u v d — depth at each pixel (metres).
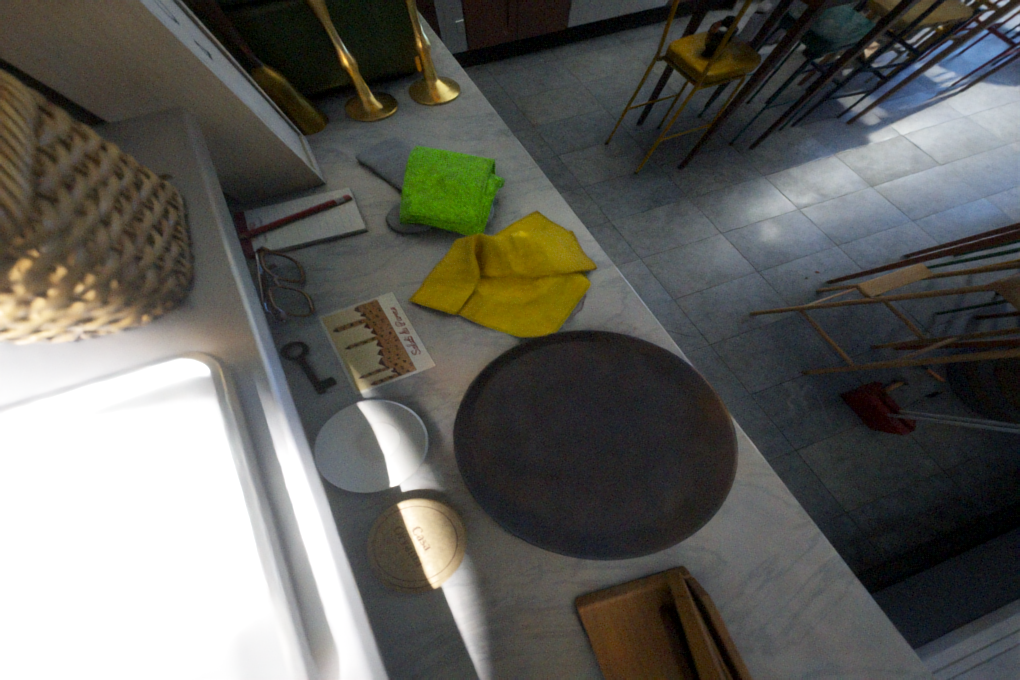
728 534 0.214
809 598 0.202
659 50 1.038
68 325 0.126
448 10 1.349
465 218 0.267
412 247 0.289
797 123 1.481
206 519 0.122
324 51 0.303
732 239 1.306
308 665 0.097
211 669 0.108
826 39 1.020
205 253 0.162
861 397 1.029
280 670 0.107
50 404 0.125
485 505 0.203
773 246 1.294
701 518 0.201
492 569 0.209
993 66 1.630
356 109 0.335
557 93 1.589
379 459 0.224
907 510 0.984
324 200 0.298
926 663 0.636
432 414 0.241
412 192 0.267
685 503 0.214
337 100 0.351
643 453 0.227
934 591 0.783
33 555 0.119
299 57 0.301
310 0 0.240
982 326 1.176
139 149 0.186
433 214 0.264
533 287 0.256
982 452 1.037
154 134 0.189
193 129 0.195
